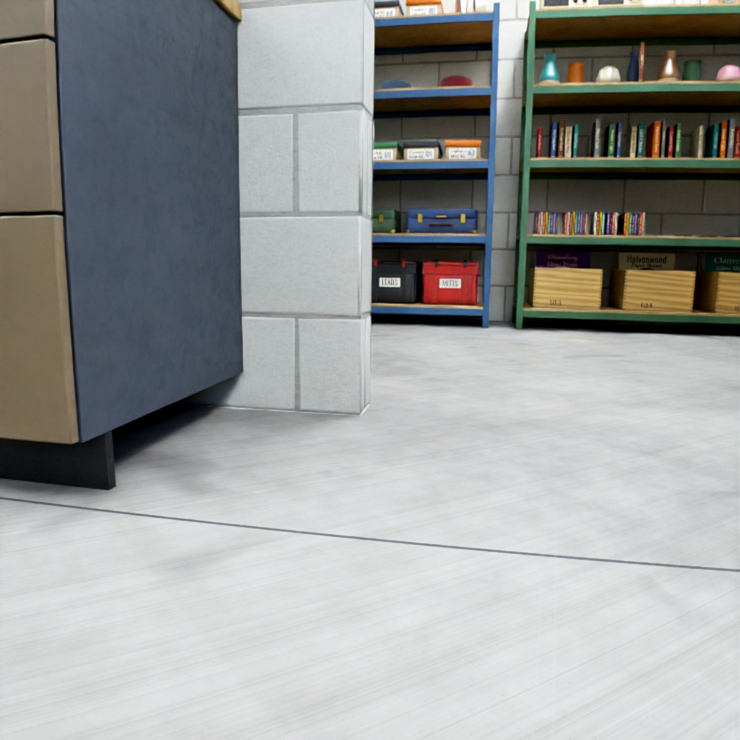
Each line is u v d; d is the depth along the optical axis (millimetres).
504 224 3594
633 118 3354
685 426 1278
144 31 908
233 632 543
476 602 599
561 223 3530
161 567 659
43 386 791
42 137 730
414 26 3197
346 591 617
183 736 417
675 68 2971
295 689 470
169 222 1020
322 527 770
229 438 1157
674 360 2215
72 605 578
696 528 770
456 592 617
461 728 430
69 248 772
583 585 631
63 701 447
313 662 503
